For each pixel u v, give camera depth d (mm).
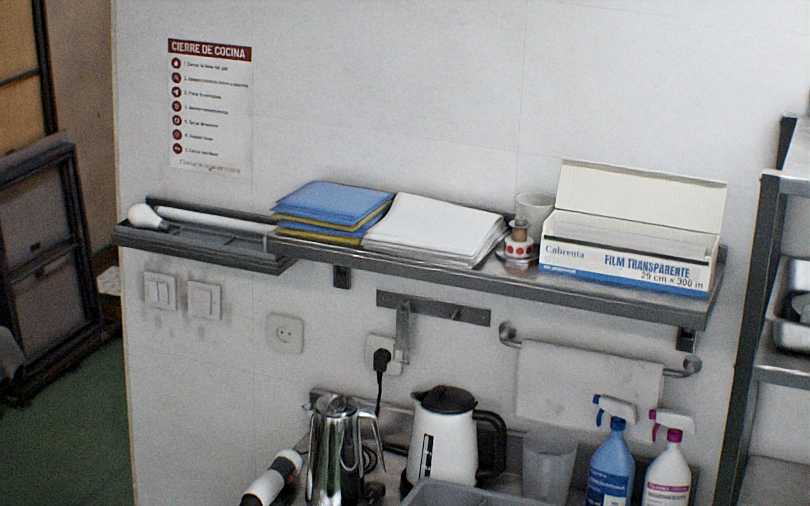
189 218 2870
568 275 2423
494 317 2739
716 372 2599
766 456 2619
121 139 2930
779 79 2358
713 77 2404
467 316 2757
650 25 2414
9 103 4896
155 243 2787
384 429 2903
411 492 2562
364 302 2840
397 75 2635
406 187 2712
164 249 2783
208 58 2777
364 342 2875
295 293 2897
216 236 2812
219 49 2760
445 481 2606
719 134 2436
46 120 5116
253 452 3092
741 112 2406
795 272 2398
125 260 3039
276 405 3019
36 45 5022
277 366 2981
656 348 2629
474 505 2584
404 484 2732
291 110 2748
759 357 2139
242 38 2733
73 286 5287
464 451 2664
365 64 2652
